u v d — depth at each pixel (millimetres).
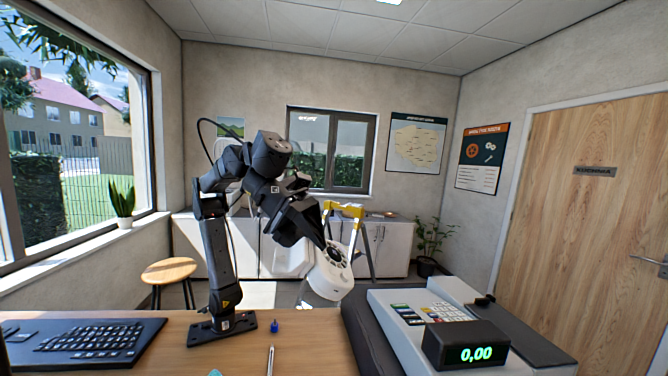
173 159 2220
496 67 2190
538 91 1792
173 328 593
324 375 493
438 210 2955
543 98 1753
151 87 1927
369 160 2817
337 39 2061
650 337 1162
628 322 1245
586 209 1463
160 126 1994
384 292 603
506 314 476
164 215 2044
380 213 2812
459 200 2624
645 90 1212
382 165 2741
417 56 2265
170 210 2212
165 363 492
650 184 1191
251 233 2253
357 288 679
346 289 298
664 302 1124
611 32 1364
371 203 2815
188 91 2323
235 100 2398
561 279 1582
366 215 2585
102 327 553
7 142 960
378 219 2511
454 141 2748
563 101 1606
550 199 1680
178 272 1346
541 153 1757
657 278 1151
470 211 2452
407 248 2511
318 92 2490
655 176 1175
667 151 1137
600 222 1390
